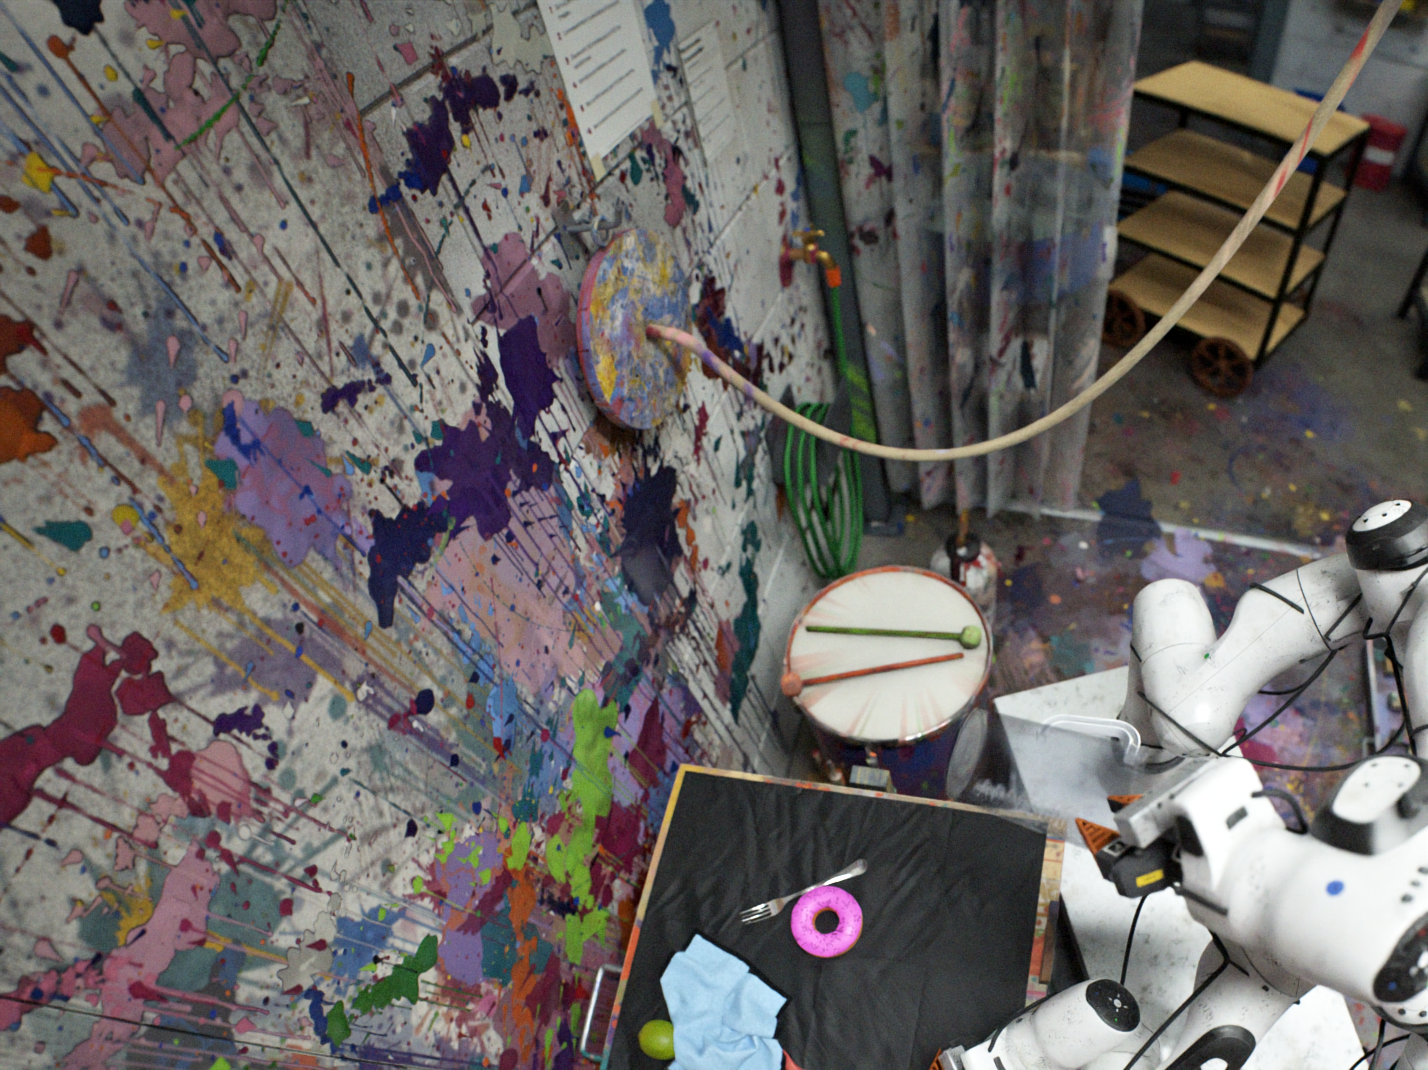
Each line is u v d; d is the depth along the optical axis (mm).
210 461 389
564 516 891
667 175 895
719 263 1133
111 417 302
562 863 1015
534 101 596
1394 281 3187
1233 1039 713
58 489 279
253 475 432
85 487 297
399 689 655
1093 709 1350
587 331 768
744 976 1073
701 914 1121
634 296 835
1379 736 2078
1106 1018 809
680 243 995
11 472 247
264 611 473
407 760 681
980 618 1557
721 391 1271
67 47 192
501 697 831
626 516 1051
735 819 1181
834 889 1109
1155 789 579
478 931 830
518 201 638
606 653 1062
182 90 263
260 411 422
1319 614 841
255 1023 492
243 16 276
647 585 1157
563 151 674
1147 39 4731
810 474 1570
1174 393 2719
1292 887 462
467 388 656
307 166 379
